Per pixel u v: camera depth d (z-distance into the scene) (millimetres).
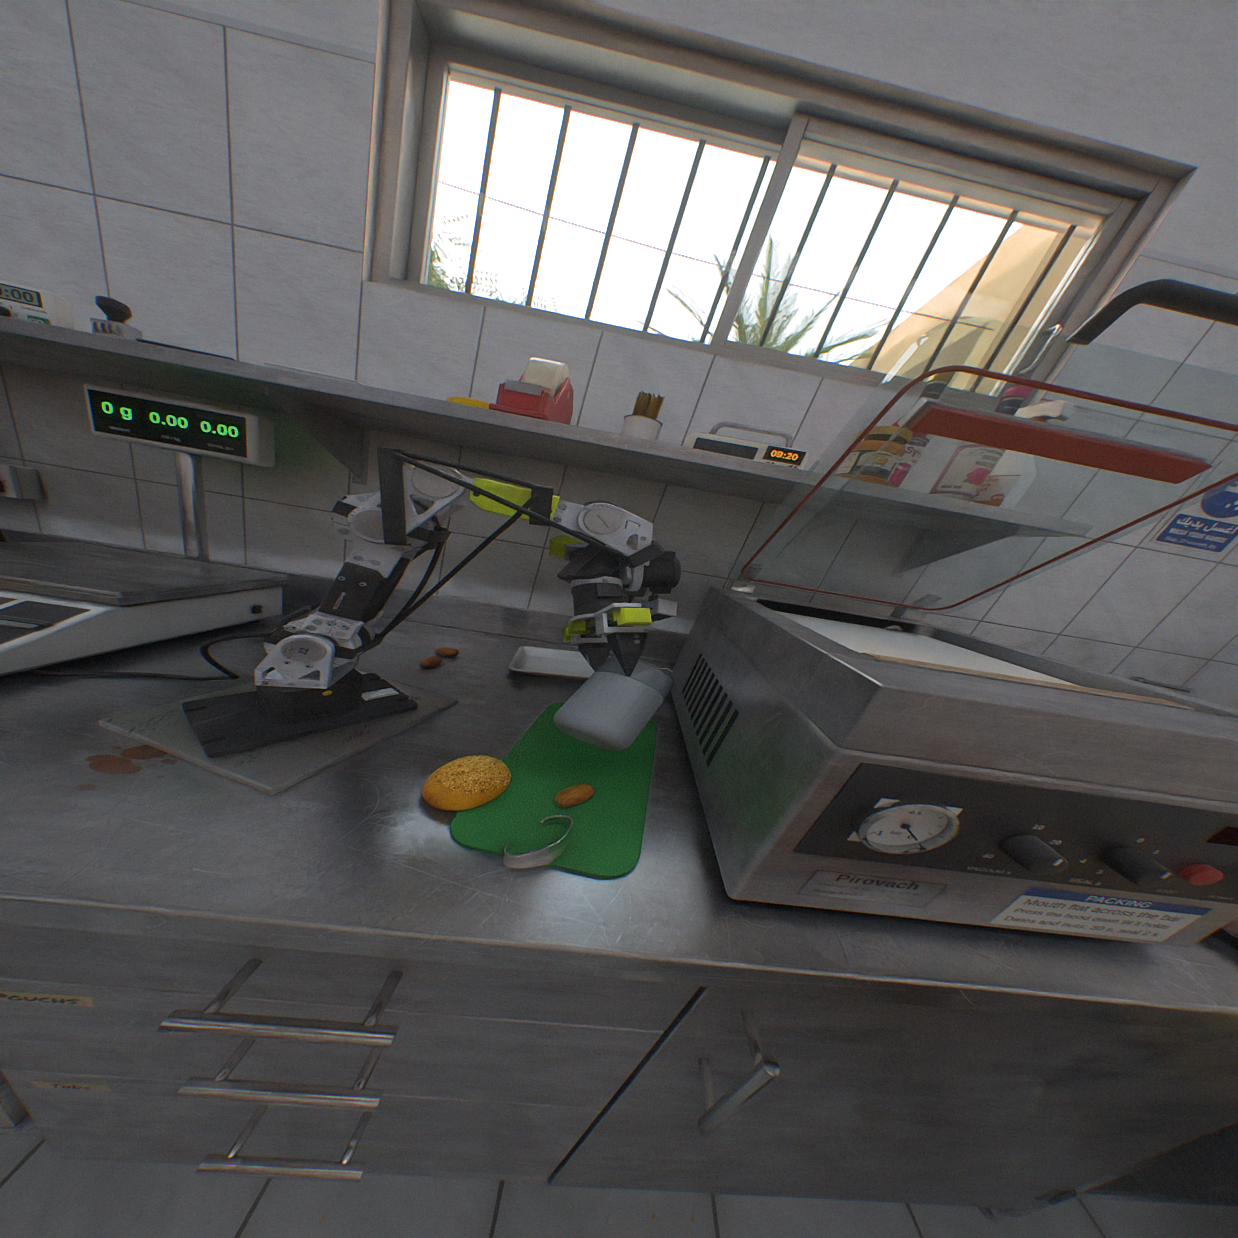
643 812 377
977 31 534
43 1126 403
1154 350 682
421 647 719
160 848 265
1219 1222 614
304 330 666
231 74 547
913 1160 454
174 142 574
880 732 225
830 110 579
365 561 364
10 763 312
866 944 284
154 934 236
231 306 652
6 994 299
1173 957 319
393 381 696
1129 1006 275
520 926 254
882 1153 444
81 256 625
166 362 490
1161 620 891
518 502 363
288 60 542
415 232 663
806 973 257
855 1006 313
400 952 245
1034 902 288
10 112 561
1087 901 288
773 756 292
